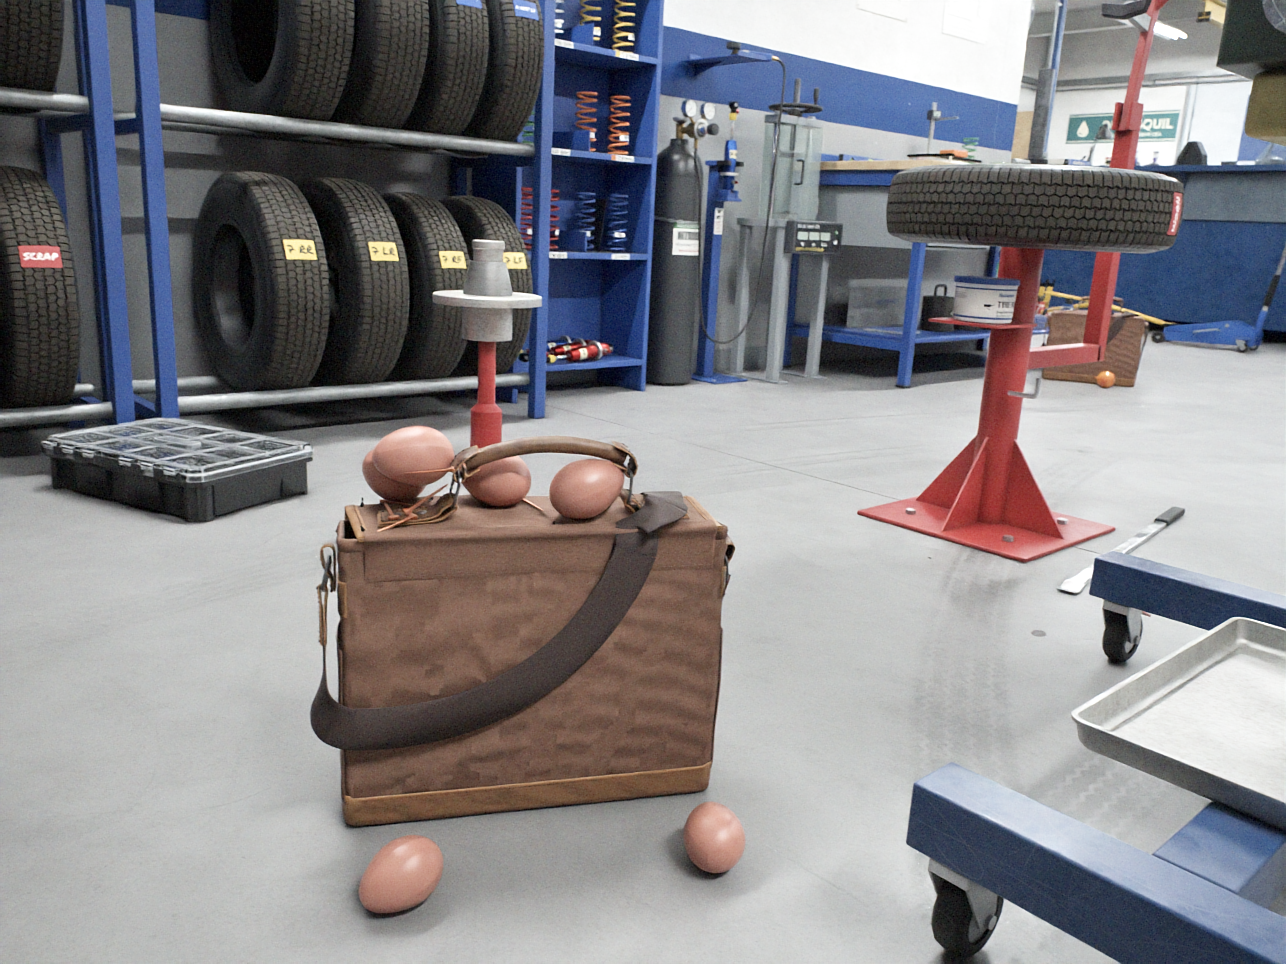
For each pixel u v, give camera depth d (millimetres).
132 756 1140
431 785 1031
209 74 2820
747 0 4073
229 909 900
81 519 1969
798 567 1888
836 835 1053
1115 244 1848
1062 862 758
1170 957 705
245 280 2835
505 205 3299
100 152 2233
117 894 913
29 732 1180
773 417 3395
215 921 884
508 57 2764
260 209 2485
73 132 2636
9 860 952
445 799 1037
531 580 1004
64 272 2174
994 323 2007
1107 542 2145
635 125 3630
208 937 865
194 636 1462
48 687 1291
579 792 1075
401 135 2717
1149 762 872
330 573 996
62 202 2608
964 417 3575
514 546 991
